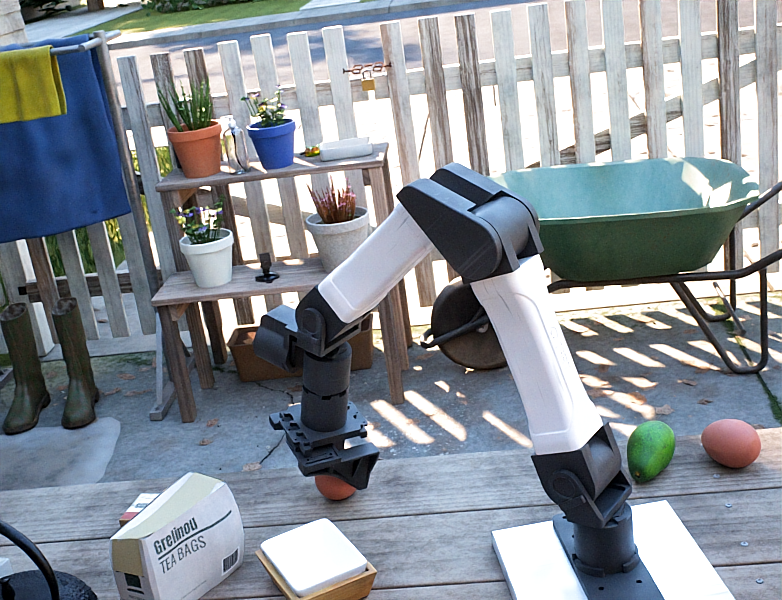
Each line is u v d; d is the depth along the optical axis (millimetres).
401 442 3240
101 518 1440
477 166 3864
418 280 4033
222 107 3887
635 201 3657
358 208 3465
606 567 1128
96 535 1401
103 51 3446
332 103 3850
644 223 3142
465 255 1066
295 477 1473
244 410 3604
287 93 3850
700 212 3095
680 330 3728
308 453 1298
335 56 3769
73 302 3786
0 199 3820
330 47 3759
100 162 3764
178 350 3481
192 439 3453
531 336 1081
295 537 1250
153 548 1172
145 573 1176
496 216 1064
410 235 1120
